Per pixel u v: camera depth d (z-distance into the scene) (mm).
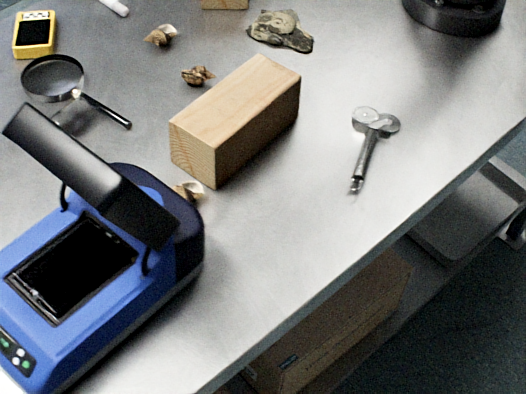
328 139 1196
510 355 1981
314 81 1282
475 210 2013
